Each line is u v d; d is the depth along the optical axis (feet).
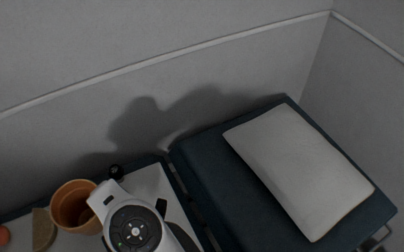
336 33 3.116
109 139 2.765
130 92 2.476
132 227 1.093
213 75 2.875
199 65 2.672
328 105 3.717
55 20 1.685
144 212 1.129
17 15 1.523
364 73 2.978
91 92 2.254
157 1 1.975
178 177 3.030
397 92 2.672
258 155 2.690
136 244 1.068
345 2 2.818
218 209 2.597
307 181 2.426
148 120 2.864
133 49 2.173
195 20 2.270
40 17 1.616
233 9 2.380
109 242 1.065
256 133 2.824
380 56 2.701
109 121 2.593
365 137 3.311
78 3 1.689
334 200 2.353
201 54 2.582
